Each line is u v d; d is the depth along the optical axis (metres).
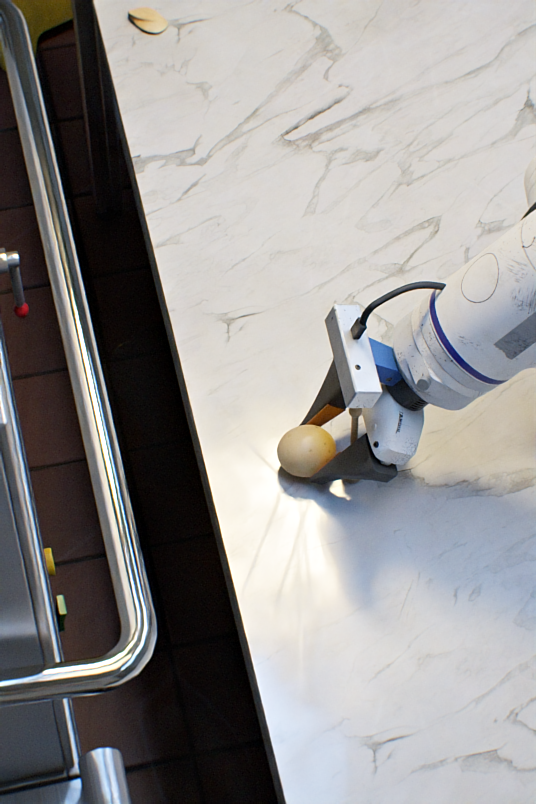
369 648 1.725
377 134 2.055
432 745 1.675
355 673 1.712
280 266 1.958
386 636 1.732
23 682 1.421
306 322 1.920
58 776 1.624
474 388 1.674
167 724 2.585
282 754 1.669
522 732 1.682
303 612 1.744
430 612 1.745
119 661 1.442
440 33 2.135
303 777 1.658
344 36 2.132
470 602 1.751
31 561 1.337
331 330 1.697
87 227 3.047
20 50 1.783
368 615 1.743
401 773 1.660
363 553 1.778
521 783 1.656
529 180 1.812
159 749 2.566
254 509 1.803
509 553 1.779
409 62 2.111
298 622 1.739
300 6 2.157
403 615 1.743
